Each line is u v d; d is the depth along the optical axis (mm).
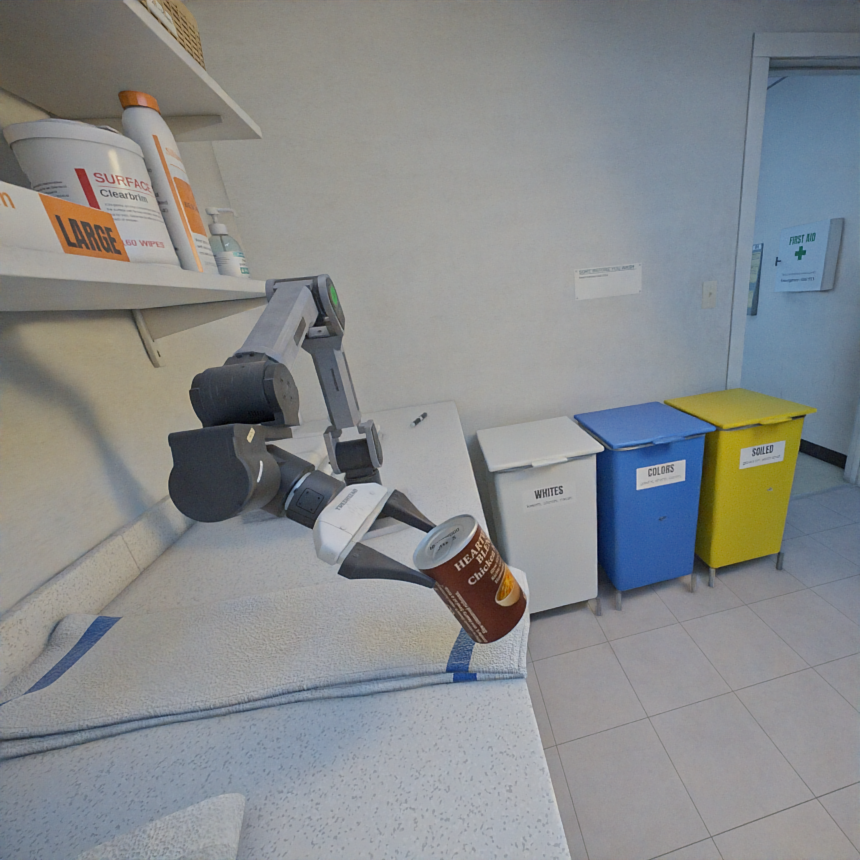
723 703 1275
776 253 2855
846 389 2519
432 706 412
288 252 1399
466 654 454
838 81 2273
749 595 1687
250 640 510
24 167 477
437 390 1660
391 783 349
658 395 1888
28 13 473
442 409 1548
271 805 342
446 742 377
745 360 3311
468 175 1441
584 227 1581
